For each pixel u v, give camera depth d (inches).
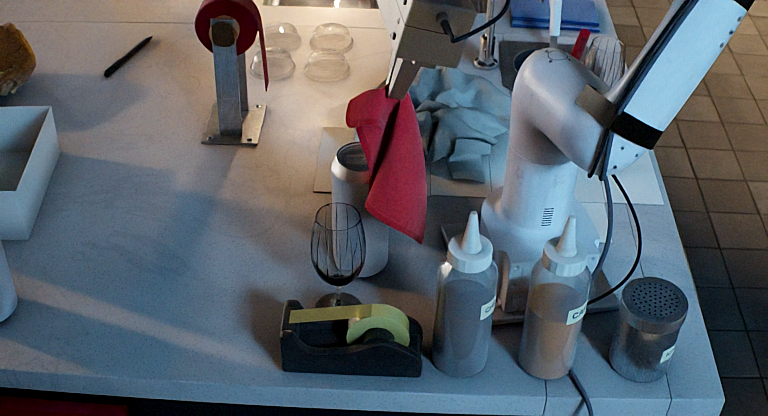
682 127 120.51
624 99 35.57
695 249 102.33
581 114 37.12
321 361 40.89
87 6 67.03
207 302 44.61
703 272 99.51
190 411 42.26
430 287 45.84
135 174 51.97
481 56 61.17
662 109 36.08
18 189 45.97
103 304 44.25
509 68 61.42
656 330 39.36
